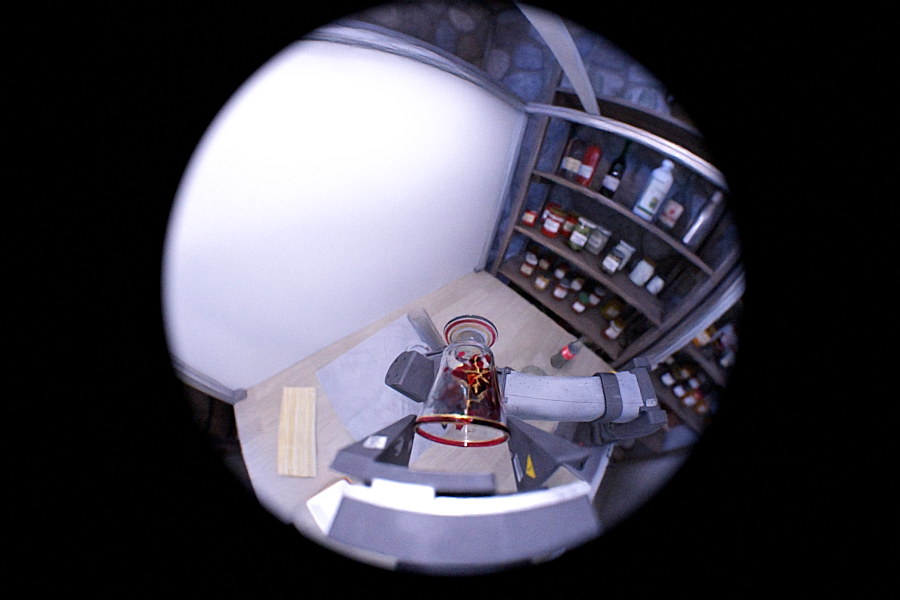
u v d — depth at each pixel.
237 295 0.231
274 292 0.297
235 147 0.123
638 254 0.701
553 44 0.119
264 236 0.232
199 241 0.139
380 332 0.583
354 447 0.062
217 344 0.219
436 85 0.264
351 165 0.281
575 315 0.825
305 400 0.360
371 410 0.397
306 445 0.280
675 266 0.532
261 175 0.177
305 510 0.169
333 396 0.398
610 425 0.185
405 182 0.388
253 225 0.207
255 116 0.118
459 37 0.532
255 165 0.161
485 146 0.471
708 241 0.371
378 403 0.415
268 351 0.341
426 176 0.415
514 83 0.714
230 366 0.259
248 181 0.165
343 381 0.437
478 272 0.910
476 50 0.635
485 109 0.377
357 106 0.213
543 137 0.550
